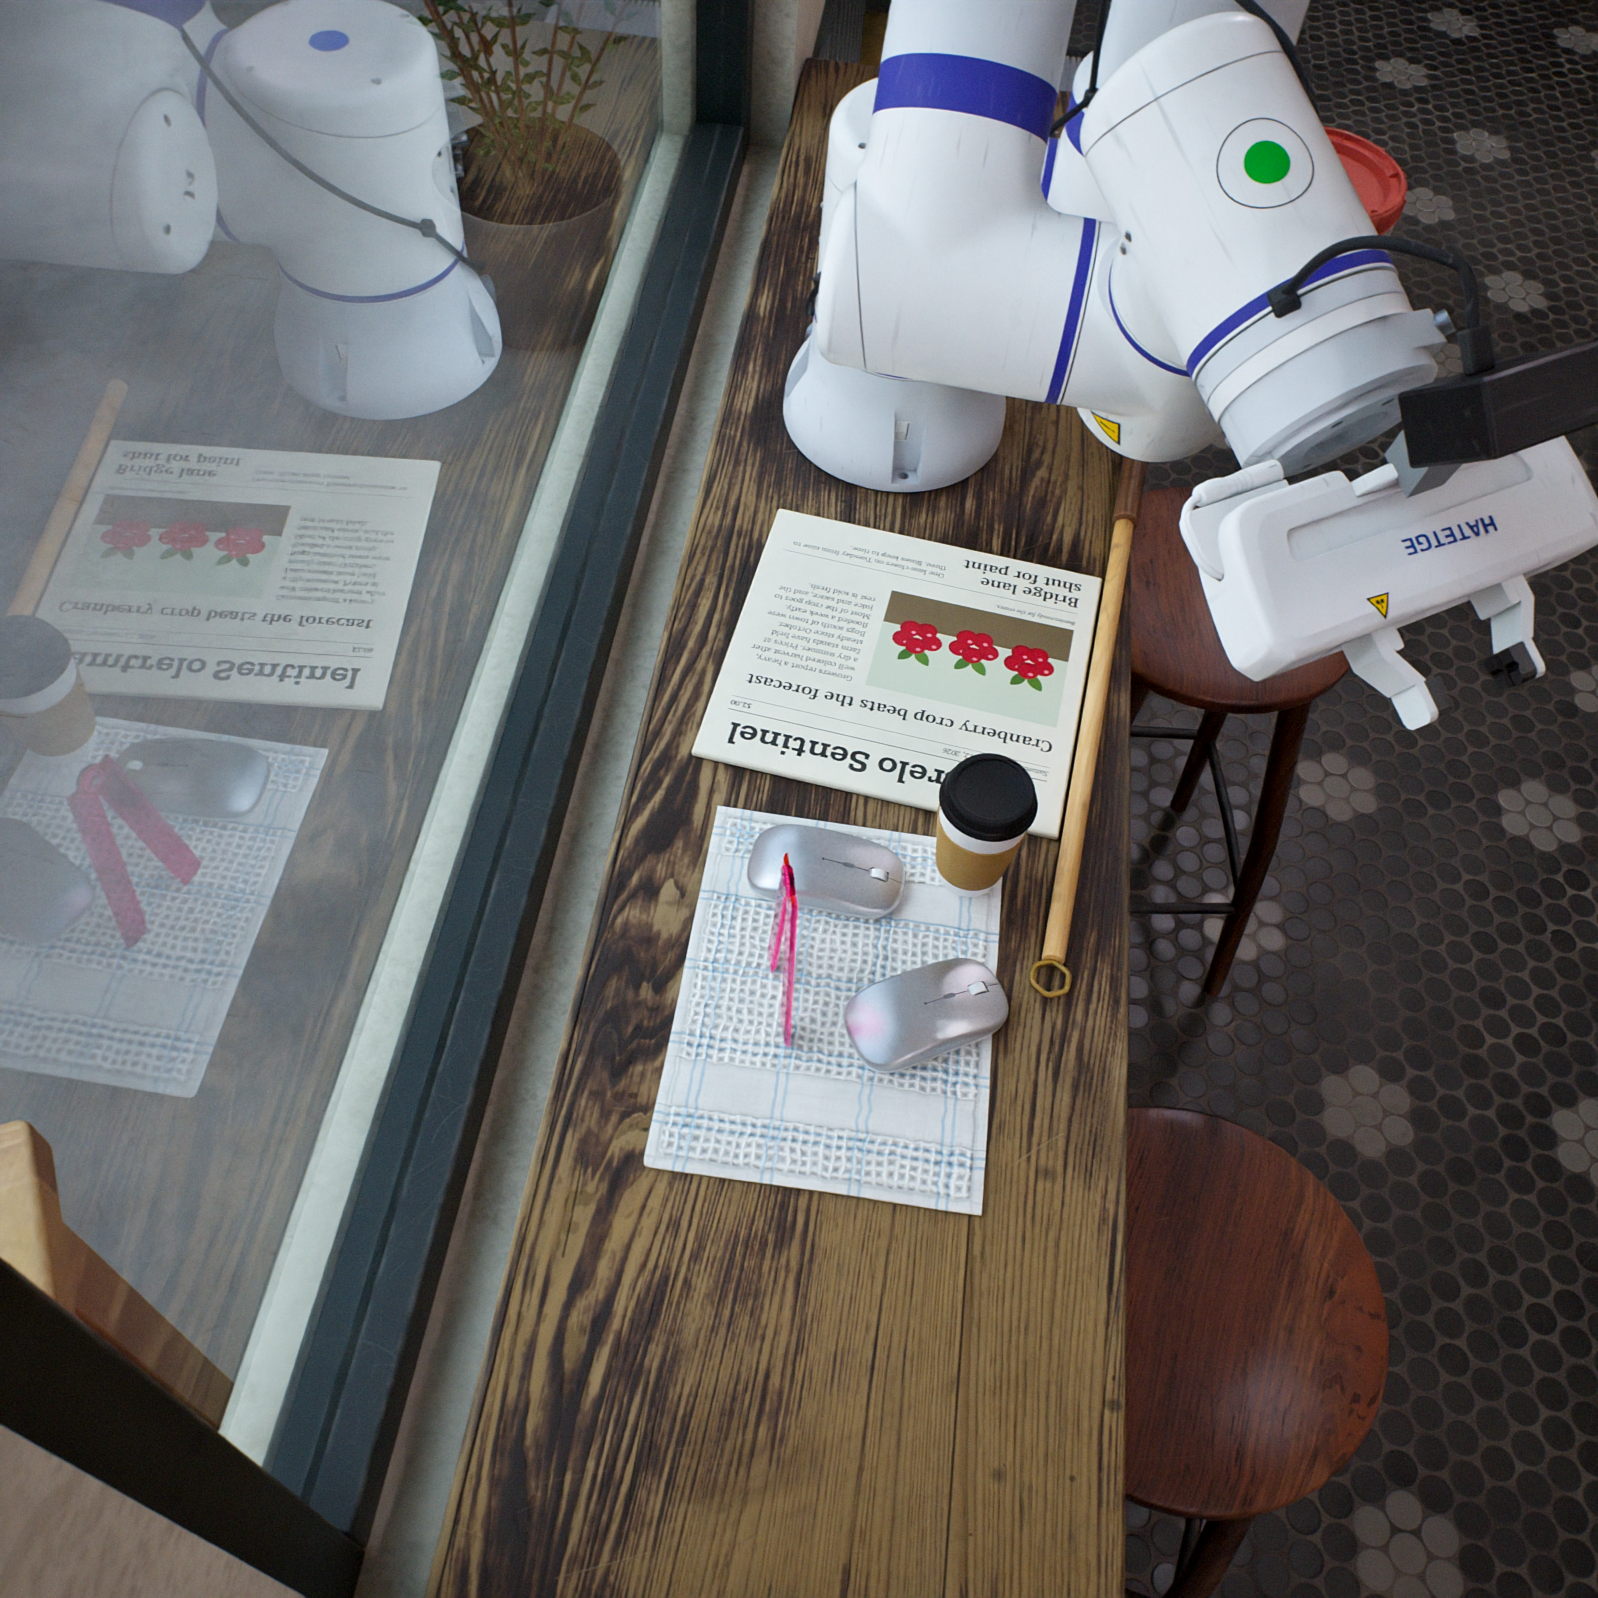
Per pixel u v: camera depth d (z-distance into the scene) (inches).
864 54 136.60
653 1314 34.58
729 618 46.93
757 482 50.49
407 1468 34.37
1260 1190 49.42
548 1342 34.07
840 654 46.04
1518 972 85.16
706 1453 32.94
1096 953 40.82
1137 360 30.52
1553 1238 76.24
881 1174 36.74
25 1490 13.27
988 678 45.86
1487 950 85.88
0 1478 12.80
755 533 49.12
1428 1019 83.06
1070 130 42.31
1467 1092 80.64
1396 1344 72.67
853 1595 31.53
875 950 40.33
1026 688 45.72
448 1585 31.16
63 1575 14.28
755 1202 36.24
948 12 29.85
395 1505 33.91
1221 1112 79.08
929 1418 33.65
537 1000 41.35
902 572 48.18
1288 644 24.88
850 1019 38.60
